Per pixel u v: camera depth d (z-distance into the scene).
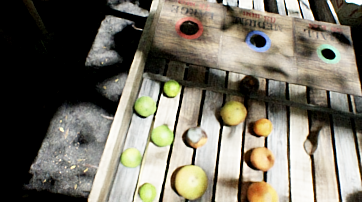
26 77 1.540
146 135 0.611
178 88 0.632
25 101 1.467
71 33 1.713
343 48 0.770
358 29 0.797
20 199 1.231
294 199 0.562
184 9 0.809
